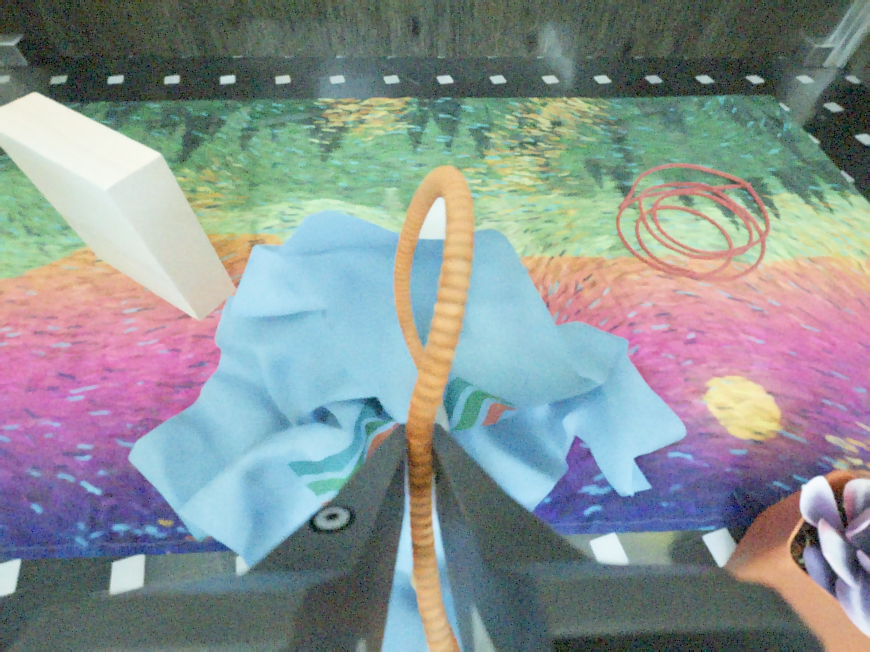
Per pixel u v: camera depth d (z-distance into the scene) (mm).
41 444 292
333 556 69
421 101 543
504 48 607
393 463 98
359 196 440
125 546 258
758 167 481
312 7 558
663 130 518
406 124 513
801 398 322
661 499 280
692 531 270
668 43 611
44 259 384
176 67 580
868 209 444
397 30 583
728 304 371
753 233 421
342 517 78
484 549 70
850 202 450
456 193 106
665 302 371
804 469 293
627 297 373
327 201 434
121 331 343
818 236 420
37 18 555
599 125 521
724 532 270
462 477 92
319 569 66
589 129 516
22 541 259
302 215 422
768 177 471
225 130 500
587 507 276
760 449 300
